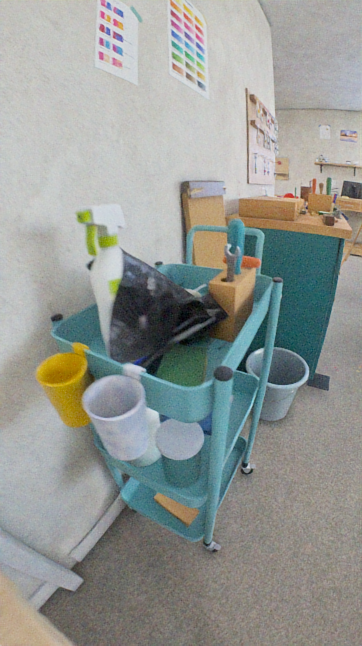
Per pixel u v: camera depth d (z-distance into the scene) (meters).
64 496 0.541
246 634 0.398
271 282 0.568
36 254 0.401
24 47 0.251
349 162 3.403
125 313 0.407
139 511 0.672
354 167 3.455
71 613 0.446
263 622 0.424
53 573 0.433
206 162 0.865
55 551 0.517
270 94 1.522
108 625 0.428
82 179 0.445
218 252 0.998
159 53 0.507
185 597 0.517
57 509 0.520
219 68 0.796
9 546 0.329
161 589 0.541
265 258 1.095
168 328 0.399
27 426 0.433
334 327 1.826
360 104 2.710
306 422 1.102
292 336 1.183
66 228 0.444
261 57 1.231
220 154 0.955
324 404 1.185
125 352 0.385
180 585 0.552
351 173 3.559
